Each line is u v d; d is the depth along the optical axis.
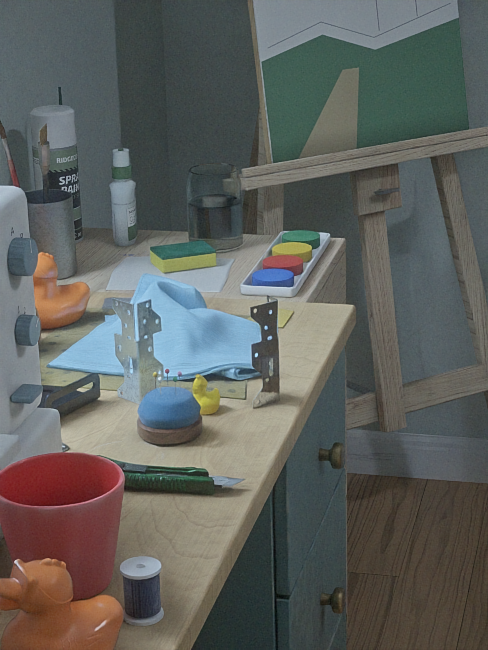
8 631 1.149
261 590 1.694
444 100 2.588
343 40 2.473
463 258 2.699
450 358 3.103
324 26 2.451
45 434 1.438
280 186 2.490
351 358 3.153
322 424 1.829
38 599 1.122
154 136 2.998
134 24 2.836
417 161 2.982
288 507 1.657
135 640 1.202
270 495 1.651
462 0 2.858
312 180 3.044
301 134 2.450
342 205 3.047
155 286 1.817
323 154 2.476
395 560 2.862
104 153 2.710
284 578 1.686
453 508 3.058
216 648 1.733
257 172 2.362
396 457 3.189
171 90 3.050
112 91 2.734
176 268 2.123
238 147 3.057
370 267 2.572
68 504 1.316
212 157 3.077
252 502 1.429
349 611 2.693
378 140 2.528
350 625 2.648
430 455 3.170
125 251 2.229
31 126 2.227
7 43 2.254
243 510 1.411
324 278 2.111
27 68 2.336
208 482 1.437
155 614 1.226
